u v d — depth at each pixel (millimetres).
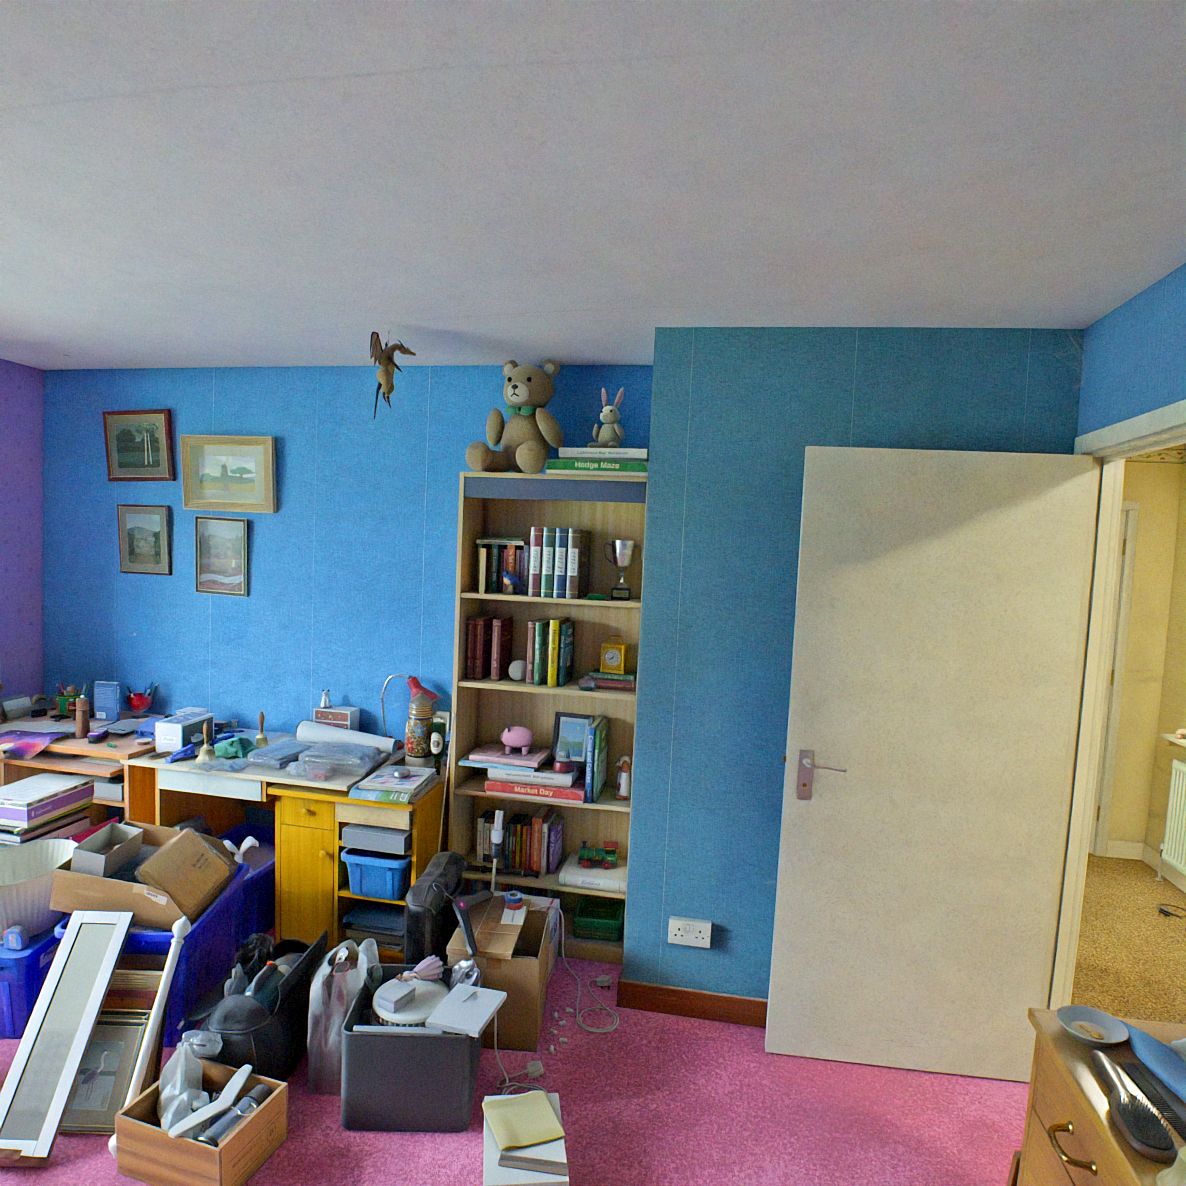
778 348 2517
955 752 2357
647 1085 2336
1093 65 1104
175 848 2579
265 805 3511
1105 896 3819
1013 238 1728
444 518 3324
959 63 1124
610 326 2602
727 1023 2671
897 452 2327
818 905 2449
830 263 1946
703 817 2658
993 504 2295
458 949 2438
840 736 2406
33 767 3285
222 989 2401
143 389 3560
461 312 2515
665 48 1132
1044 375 2374
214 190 1668
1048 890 2340
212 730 3280
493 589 3126
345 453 3391
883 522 2346
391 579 3387
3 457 3478
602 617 3199
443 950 2706
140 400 3566
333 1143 2039
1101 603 2295
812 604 2393
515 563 3126
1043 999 2405
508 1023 2462
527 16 1074
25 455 3590
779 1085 2356
